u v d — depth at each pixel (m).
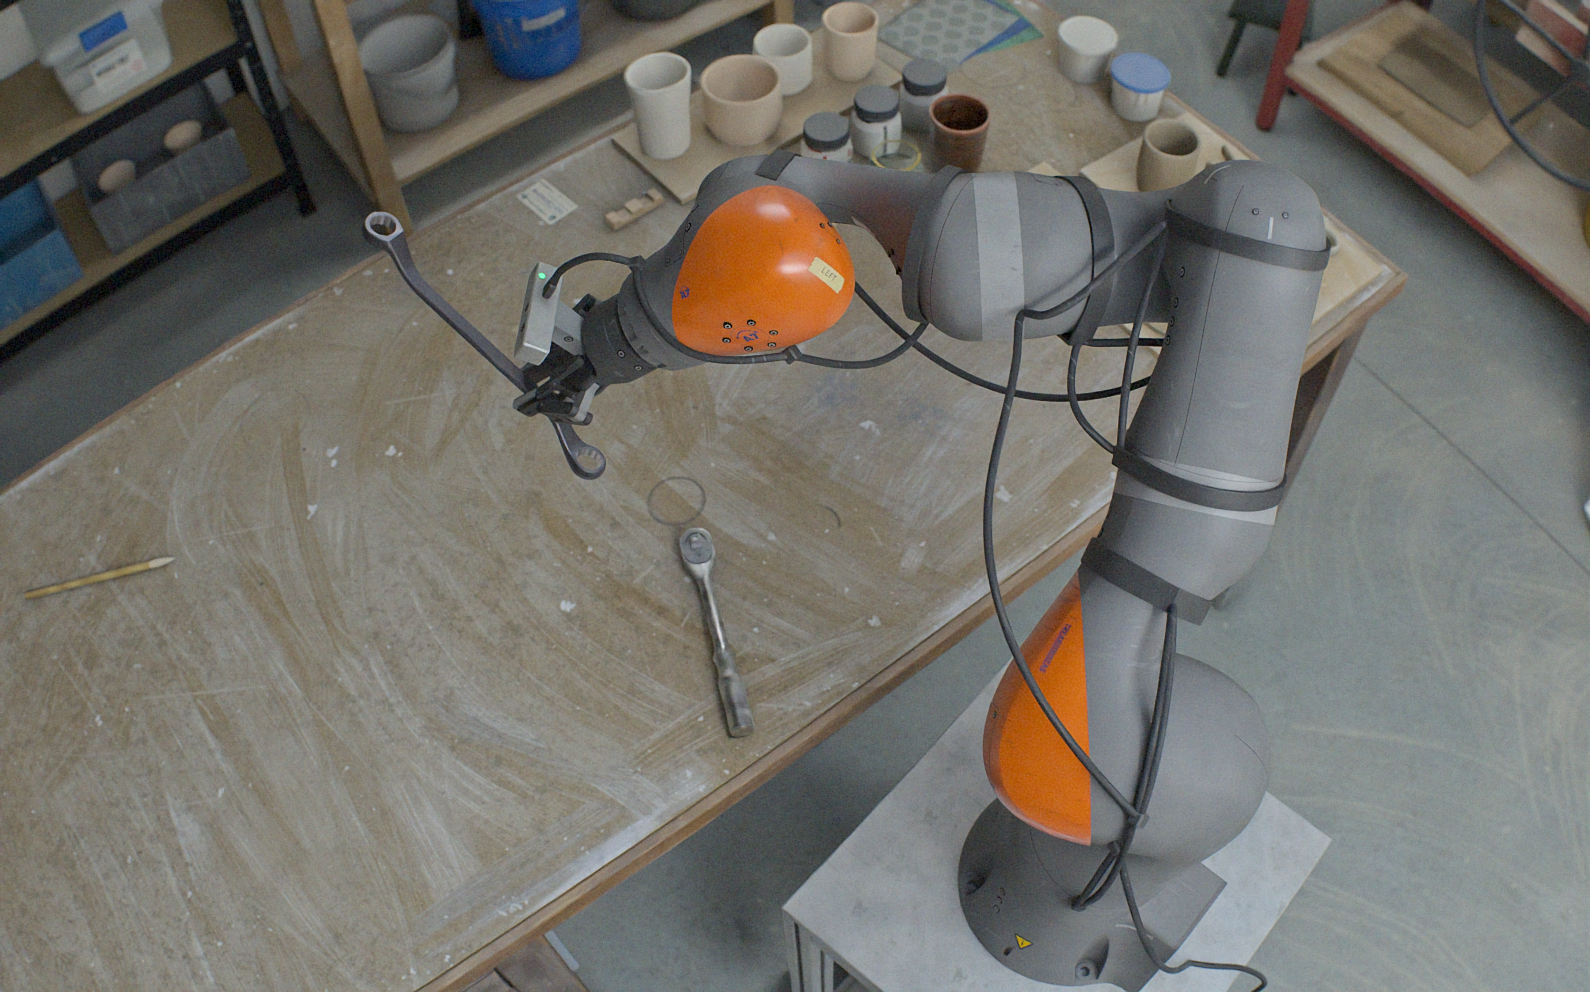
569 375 1.198
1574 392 2.814
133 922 1.275
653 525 1.567
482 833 1.351
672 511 1.577
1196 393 0.986
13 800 1.349
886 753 2.365
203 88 3.054
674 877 2.235
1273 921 1.332
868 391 1.674
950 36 2.076
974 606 1.503
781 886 2.226
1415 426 2.760
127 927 1.272
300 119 3.349
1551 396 2.807
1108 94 2.000
